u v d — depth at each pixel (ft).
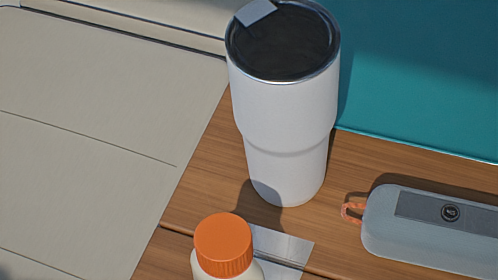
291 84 2.658
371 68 3.558
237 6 5.032
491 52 3.573
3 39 4.994
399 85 3.505
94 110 4.656
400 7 3.729
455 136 3.360
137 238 4.265
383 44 3.623
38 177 4.441
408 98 3.468
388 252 3.019
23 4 5.334
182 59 4.849
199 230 2.585
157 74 4.785
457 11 3.702
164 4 5.073
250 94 2.741
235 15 2.792
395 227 2.947
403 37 3.638
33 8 5.321
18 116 4.659
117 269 4.177
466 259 2.920
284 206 3.236
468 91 3.472
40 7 5.286
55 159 4.496
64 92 4.732
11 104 4.709
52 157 4.503
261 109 2.770
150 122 4.610
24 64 4.867
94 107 4.667
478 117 3.401
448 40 3.618
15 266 4.175
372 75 3.539
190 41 5.031
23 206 4.353
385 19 3.696
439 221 2.923
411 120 3.411
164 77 4.772
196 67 4.811
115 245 4.241
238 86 2.765
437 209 2.948
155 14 5.046
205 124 4.620
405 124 3.402
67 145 4.540
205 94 4.710
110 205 4.353
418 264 3.031
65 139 4.560
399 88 3.497
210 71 4.794
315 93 2.727
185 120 4.622
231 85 2.829
